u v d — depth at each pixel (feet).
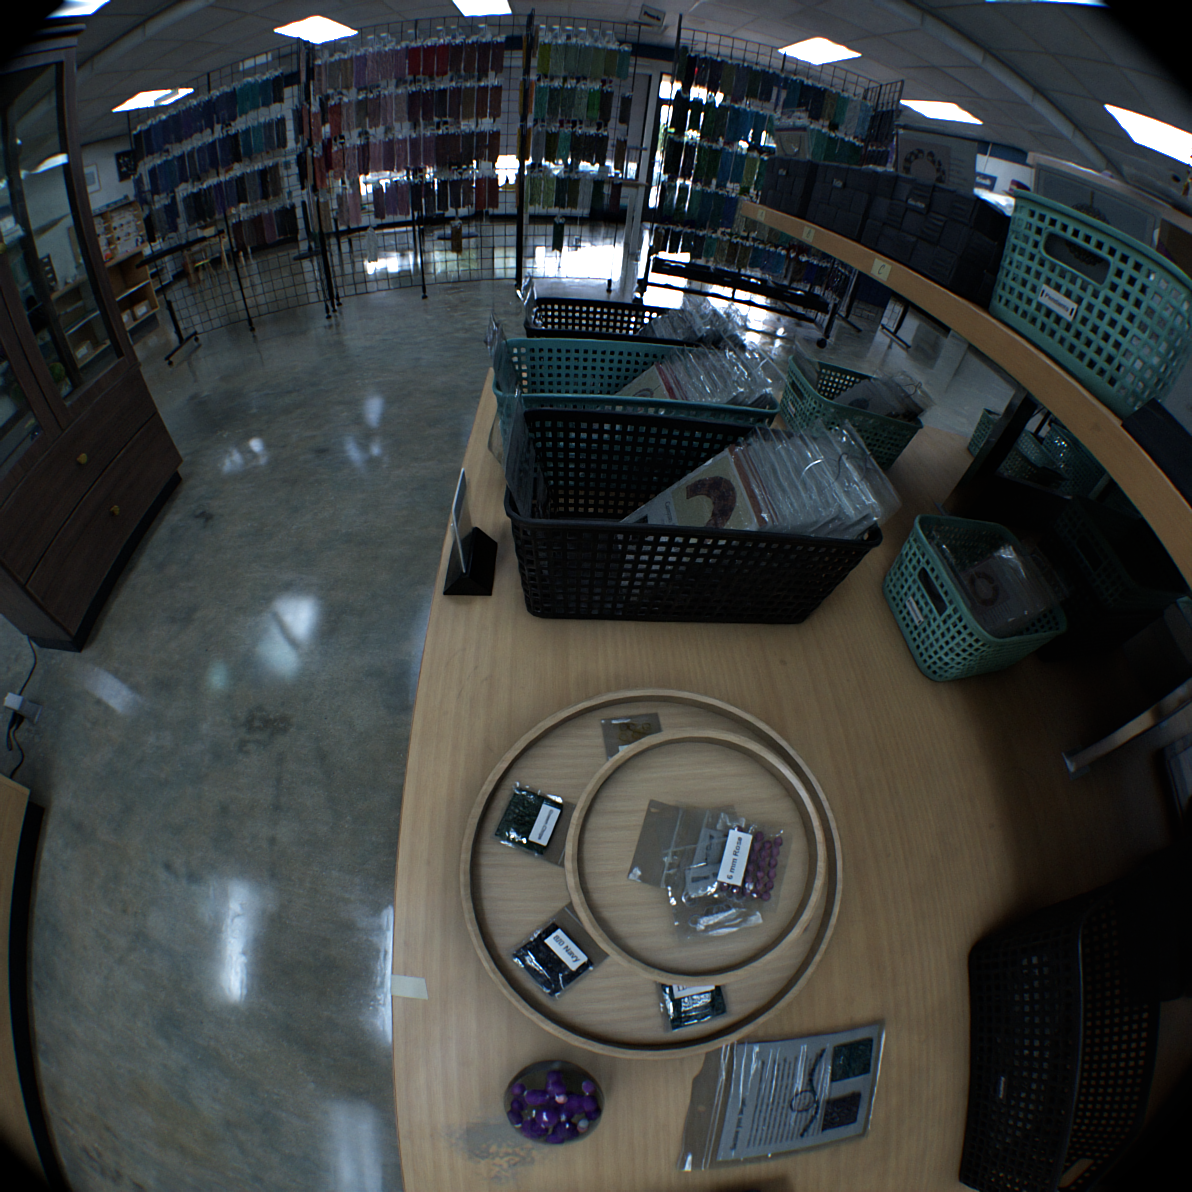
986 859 1.070
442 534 3.999
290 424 5.056
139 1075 0.959
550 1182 0.527
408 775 1.200
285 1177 0.855
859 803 1.219
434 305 7.902
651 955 0.668
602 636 1.533
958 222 0.687
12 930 1.044
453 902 1.006
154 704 2.711
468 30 8.629
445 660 1.432
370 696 3.027
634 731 1.241
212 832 2.261
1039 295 0.567
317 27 5.312
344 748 2.778
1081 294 0.451
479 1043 0.782
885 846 1.130
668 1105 0.692
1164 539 0.355
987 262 0.720
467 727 1.306
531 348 2.049
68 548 2.513
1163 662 1.370
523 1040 0.799
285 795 2.521
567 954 0.868
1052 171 0.343
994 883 1.012
